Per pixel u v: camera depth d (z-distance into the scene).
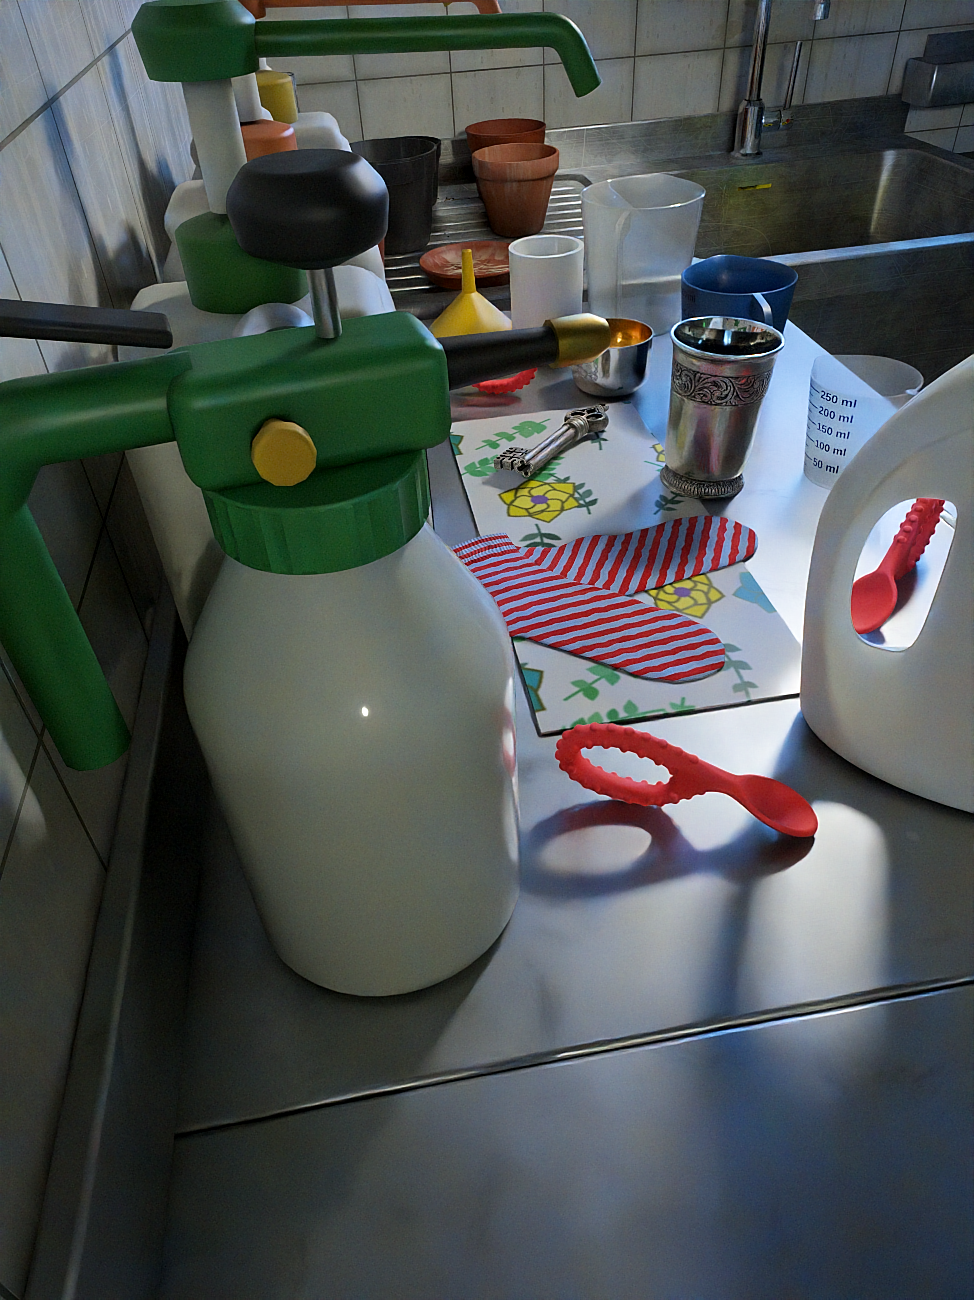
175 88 0.896
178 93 0.911
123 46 0.671
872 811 0.472
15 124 0.403
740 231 1.596
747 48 1.521
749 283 0.847
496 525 0.698
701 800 0.482
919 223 1.552
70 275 0.449
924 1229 0.328
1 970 0.274
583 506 0.713
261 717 0.308
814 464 0.712
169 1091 0.363
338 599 0.298
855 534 0.437
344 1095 0.374
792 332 0.967
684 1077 0.372
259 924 0.437
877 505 0.425
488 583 0.632
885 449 0.408
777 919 0.426
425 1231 0.334
